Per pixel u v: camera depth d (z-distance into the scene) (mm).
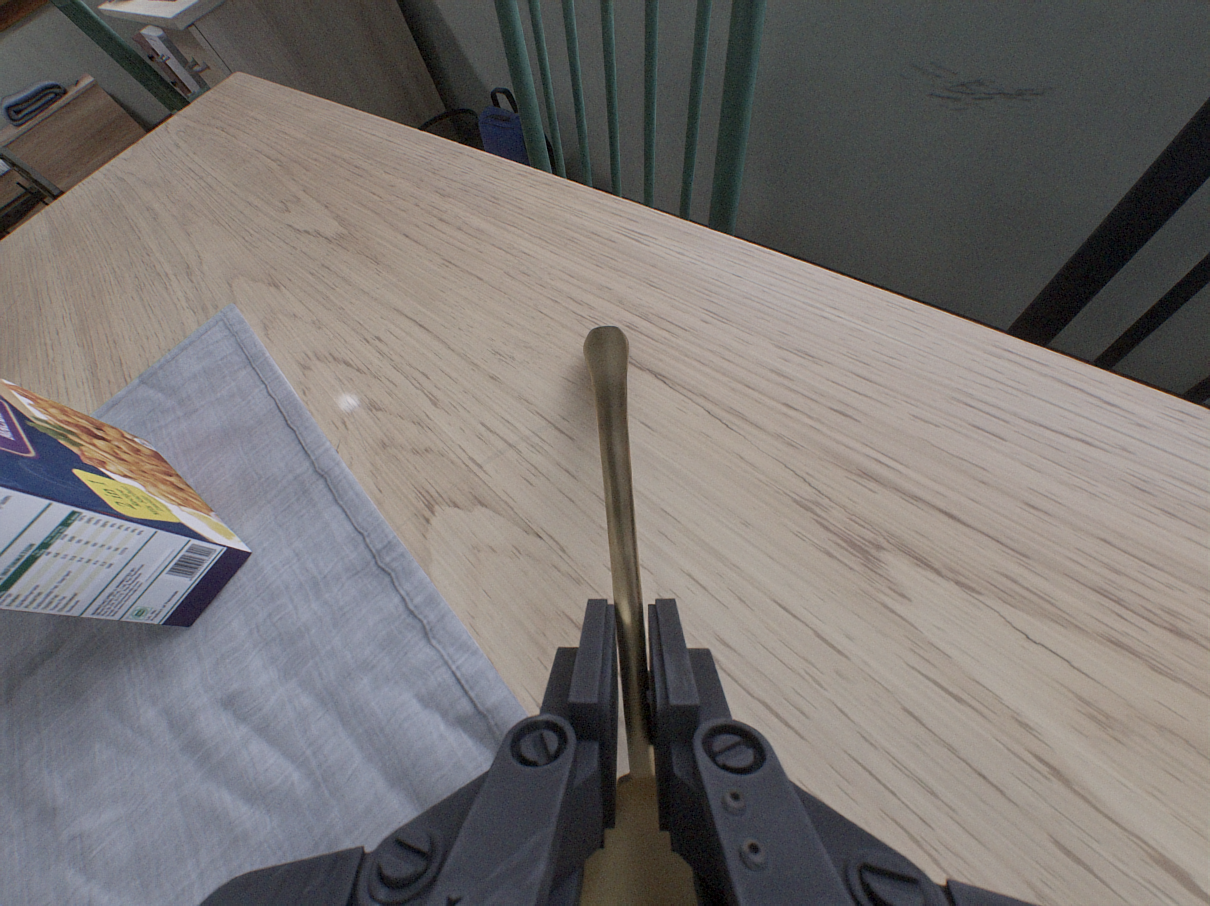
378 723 134
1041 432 124
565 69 1081
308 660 149
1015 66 558
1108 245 297
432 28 1311
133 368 271
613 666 91
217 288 289
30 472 125
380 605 152
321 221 294
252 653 156
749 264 180
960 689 104
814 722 108
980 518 118
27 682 177
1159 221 276
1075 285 323
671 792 71
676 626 92
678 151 1031
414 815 120
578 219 222
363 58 1257
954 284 817
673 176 1098
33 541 120
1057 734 96
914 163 719
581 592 137
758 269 177
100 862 136
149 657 167
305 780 132
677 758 68
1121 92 512
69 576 130
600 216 219
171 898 126
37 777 156
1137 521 109
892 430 135
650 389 165
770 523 132
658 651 85
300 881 54
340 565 163
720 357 163
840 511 128
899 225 808
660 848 100
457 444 176
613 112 513
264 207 328
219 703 151
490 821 54
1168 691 94
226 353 249
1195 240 557
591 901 95
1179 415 117
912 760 100
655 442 154
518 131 1154
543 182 246
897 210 791
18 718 170
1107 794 90
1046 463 120
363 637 148
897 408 138
